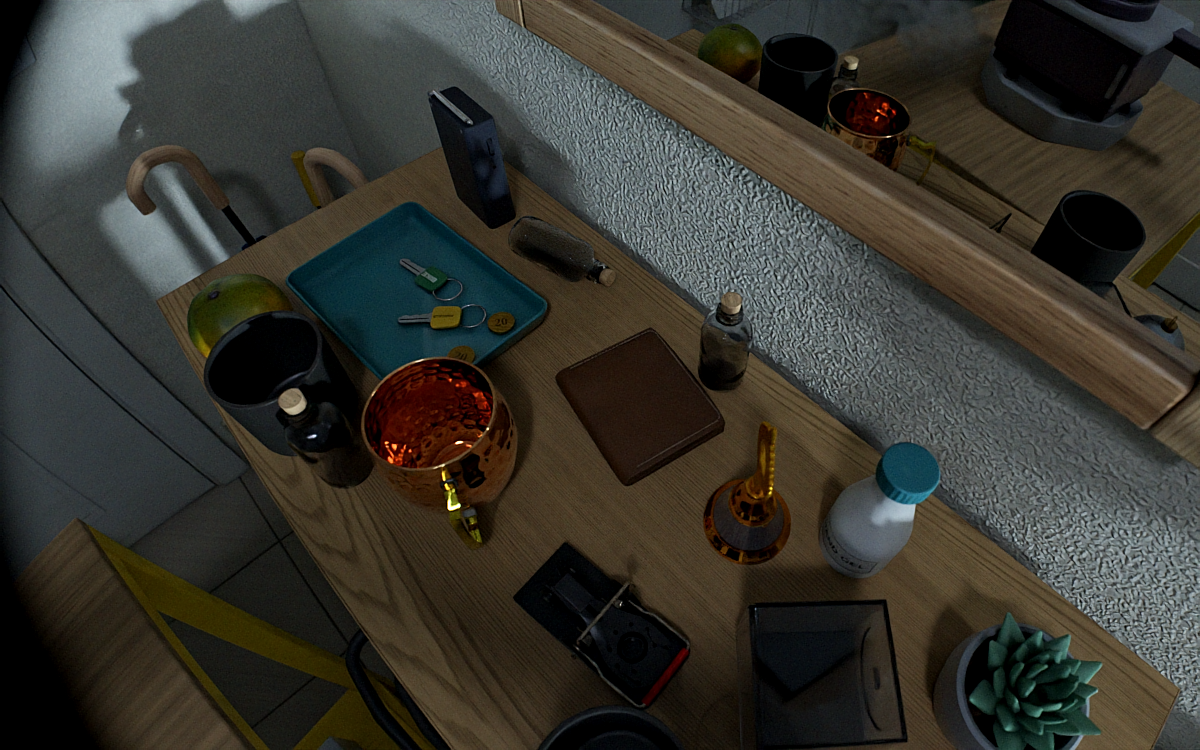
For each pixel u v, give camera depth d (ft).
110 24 2.474
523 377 1.731
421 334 1.781
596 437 1.589
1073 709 1.085
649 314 1.890
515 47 1.869
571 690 1.292
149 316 3.443
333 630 4.055
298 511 1.463
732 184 1.543
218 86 3.044
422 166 2.208
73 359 3.187
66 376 3.204
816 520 1.551
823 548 1.476
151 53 2.700
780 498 1.553
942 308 1.305
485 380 1.418
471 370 1.403
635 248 2.069
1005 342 1.240
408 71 2.550
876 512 1.259
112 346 3.309
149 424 3.811
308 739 3.253
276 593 4.152
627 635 1.360
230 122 3.201
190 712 1.369
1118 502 1.259
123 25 2.525
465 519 1.414
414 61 2.450
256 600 4.107
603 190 1.996
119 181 2.915
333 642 4.010
